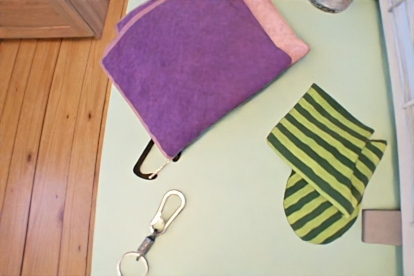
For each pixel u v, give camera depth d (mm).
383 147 215
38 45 1070
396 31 224
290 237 220
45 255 891
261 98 245
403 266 198
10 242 902
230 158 235
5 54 1066
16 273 879
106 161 236
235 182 230
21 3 799
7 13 855
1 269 882
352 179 213
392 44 233
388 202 223
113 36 1067
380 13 264
